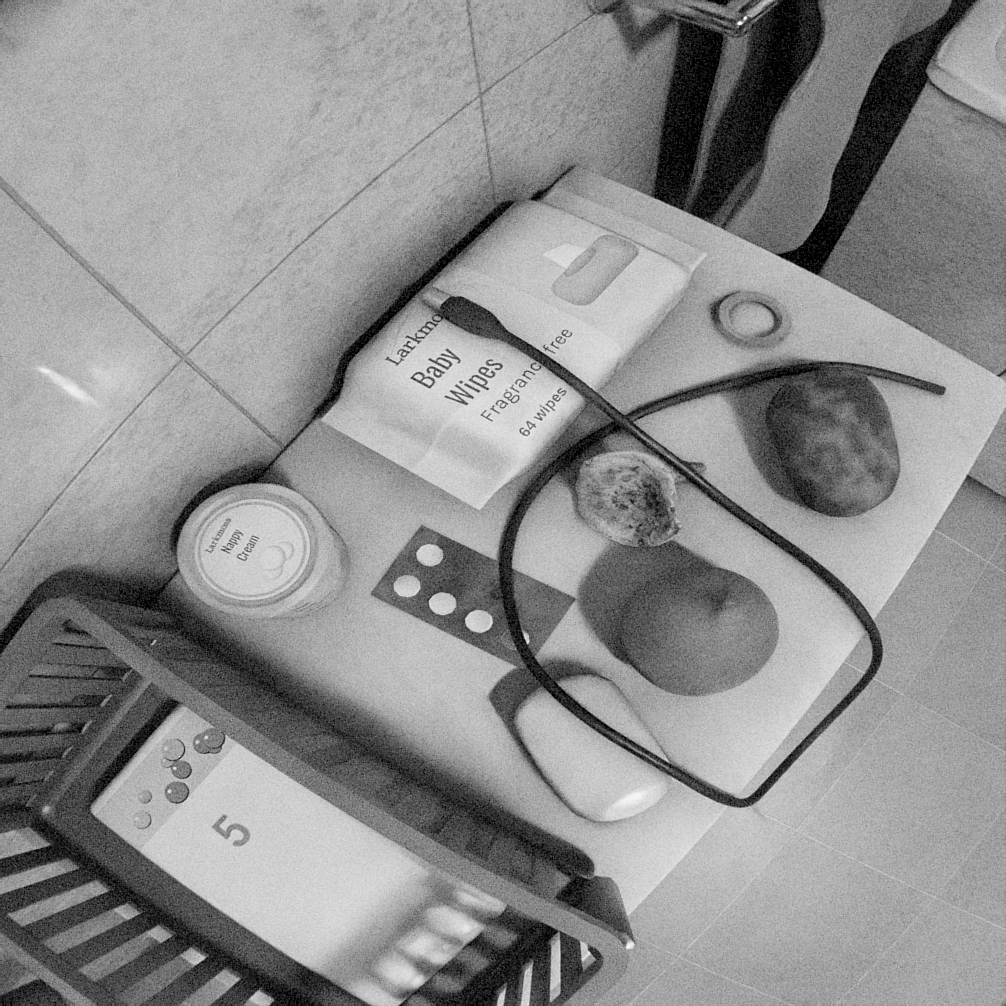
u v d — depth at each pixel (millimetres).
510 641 424
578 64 411
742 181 962
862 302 476
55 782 404
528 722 388
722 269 484
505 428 406
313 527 390
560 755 382
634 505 428
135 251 257
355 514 450
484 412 408
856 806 1178
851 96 503
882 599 426
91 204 223
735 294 471
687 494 447
